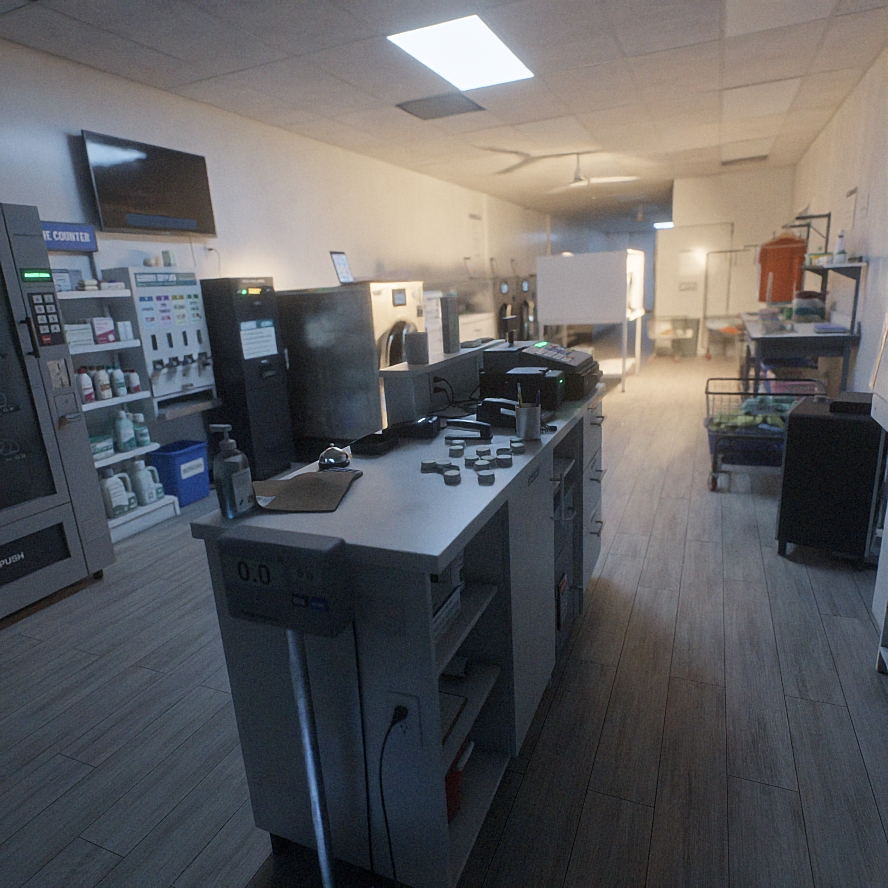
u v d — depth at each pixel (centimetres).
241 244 489.8
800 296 532.3
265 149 509.5
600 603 262.5
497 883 143.1
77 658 245.0
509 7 319.8
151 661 239.9
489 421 197.0
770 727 186.3
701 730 186.8
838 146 562.2
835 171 569.9
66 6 290.4
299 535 111.0
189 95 427.1
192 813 167.7
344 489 139.7
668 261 988.2
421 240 786.2
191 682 225.2
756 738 182.3
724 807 159.6
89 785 179.7
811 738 181.0
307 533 111.8
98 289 350.7
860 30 381.3
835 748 176.8
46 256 275.8
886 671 207.4
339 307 454.9
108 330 354.3
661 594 266.9
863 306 432.5
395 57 379.7
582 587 234.8
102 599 292.9
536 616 178.7
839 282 521.5
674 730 187.4
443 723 138.9
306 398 489.7
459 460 162.8
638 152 724.5
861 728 183.7
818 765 171.2
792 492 282.8
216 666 234.1
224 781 178.2
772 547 305.0
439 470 154.5
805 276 722.7
